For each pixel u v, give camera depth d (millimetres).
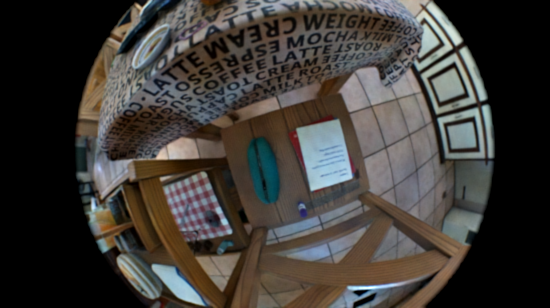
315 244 308
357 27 178
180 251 169
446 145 775
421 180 884
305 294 159
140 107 172
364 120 907
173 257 146
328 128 438
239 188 450
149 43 126
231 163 453
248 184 450
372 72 921
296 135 438
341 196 446
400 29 167
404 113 907
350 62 317
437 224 857
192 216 449
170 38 135
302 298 151
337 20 161
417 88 916
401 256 854
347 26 176
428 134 899
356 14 145
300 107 458
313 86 917
